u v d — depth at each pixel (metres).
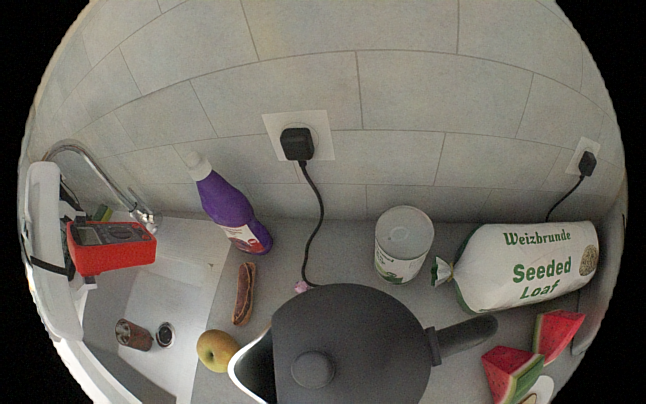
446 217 0.403
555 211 0.329
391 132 0.286
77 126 0.333
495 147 0.266
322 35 0.204
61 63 0.174
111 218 0.579
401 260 0.288
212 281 0.418
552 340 0.188
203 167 0.286
